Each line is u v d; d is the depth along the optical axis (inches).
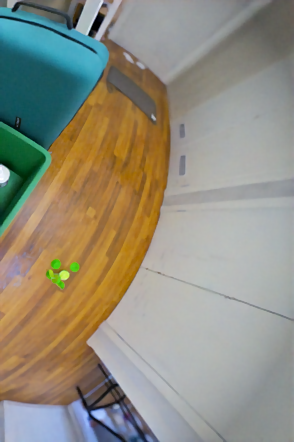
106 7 13.40
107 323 24.47
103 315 26.20
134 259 27.00
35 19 6.34
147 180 28.16
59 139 28.66
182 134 22.64
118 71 30.28
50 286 26.91
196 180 16.51
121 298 26.41
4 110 15.82
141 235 27.34
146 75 31.25
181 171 22.25
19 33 6.23
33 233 27.56
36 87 10.15
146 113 29.16
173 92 26.77
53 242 27.44
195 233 14.00
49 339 26.01
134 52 30.49
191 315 7.74
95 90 29.71
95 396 22.83
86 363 24.99
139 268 26.29
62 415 18.58
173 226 21.10
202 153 14.93
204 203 13.26
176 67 20.38
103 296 26.57
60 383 24.43
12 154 21.71
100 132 28.83
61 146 28.56
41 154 16.79
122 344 16.44
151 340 11.52
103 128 28.91
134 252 27.12
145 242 27.22
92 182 28.11
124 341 16.62
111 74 30.01
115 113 29.27
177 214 20.90
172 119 28.20
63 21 19.75
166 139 29.08
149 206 27.76
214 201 10.91
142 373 8.27
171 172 26.53
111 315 25.21
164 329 10.73
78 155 28.45
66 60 6.51
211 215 11.00
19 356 25.69
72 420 16.11
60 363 25.28
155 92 30.57
